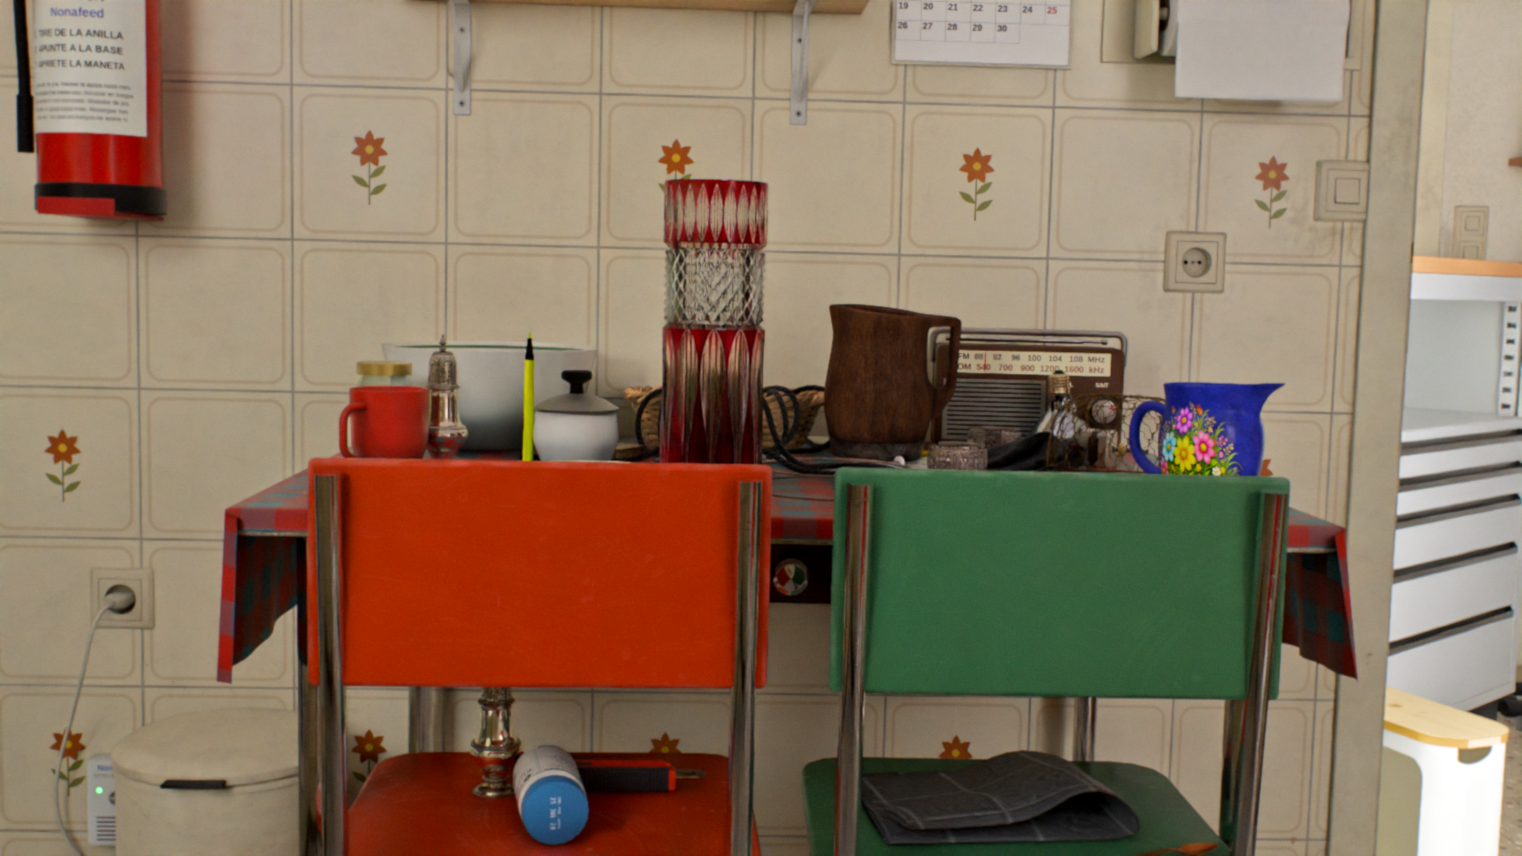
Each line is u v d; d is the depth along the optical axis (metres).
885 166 2.108
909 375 1.851
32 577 2.107
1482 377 3.505
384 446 1.577
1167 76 2.114
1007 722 2.188
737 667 1.322
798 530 1.425
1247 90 2.007
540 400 1.860
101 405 2.090
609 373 2.117
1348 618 1.446
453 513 1.301
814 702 2.173
